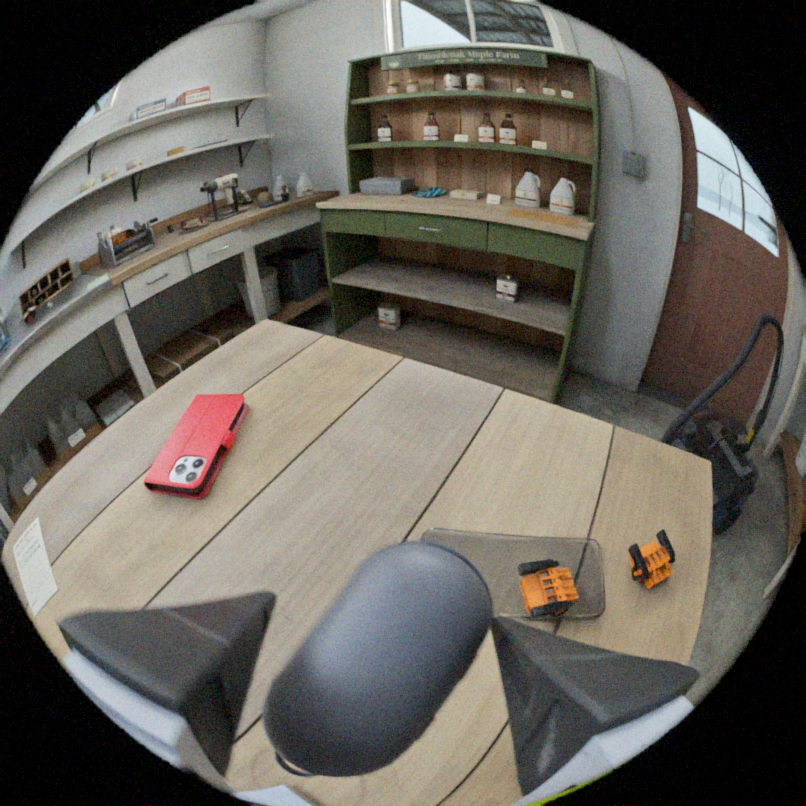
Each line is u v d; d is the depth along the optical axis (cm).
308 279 235.7
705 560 26.5
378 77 154.0
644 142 110.8
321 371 54.7
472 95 127.5
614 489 35.6
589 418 44.5
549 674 5.4
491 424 44.6
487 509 35.3
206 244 150.6
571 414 45.2
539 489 36.7
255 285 188.2
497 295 171.4
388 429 44.7
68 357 152.8
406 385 51.2
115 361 178.8
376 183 175.8
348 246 203.6
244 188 221.0
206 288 221.5
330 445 43.0
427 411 46.9
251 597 8.1
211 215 193.0
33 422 136.4
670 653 20.2
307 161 214.5
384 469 39.9
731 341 143.7
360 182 179.0
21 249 93.7
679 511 31.9
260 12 110.2
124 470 39.9
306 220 200.9
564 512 34.2
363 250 216.3
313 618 27.3
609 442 41.0
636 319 166.3
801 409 109.1
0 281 83.4
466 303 169.1
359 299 229.7
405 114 163.9
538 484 37.2
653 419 169.4
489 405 47.3
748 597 78.9
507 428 43.9
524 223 128.6
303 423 46.1
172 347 193.4
